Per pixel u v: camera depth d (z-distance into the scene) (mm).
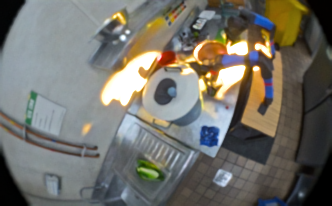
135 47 758
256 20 298
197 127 690
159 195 585
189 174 1302
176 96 519
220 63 453
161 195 579
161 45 973
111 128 808
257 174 854
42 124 323
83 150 583
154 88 600
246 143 1126
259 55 319
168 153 707
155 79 627
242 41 764
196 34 960
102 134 745
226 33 476
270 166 791
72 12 289
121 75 750
